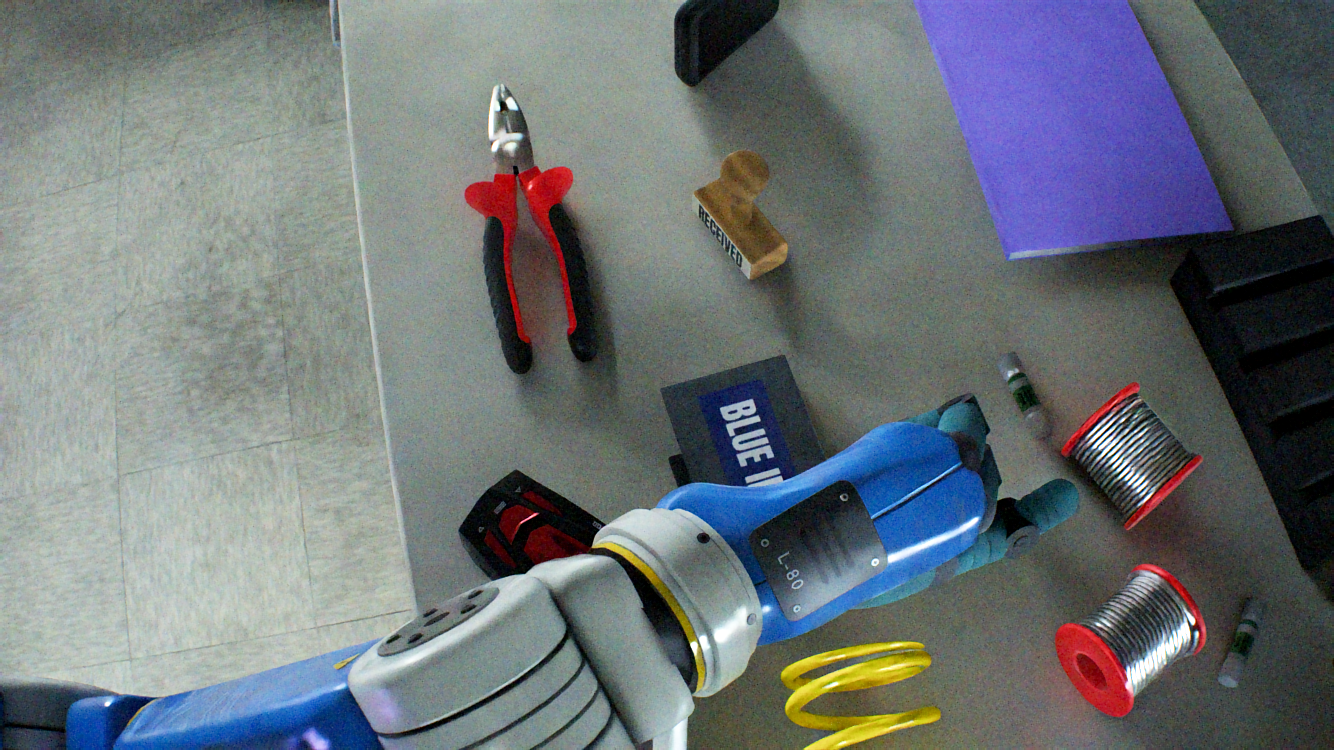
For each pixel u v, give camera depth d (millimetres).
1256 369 652
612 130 776
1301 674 609
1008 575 640
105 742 465
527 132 742
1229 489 662
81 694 510
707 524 384
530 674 333
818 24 821
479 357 700
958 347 704
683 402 669
